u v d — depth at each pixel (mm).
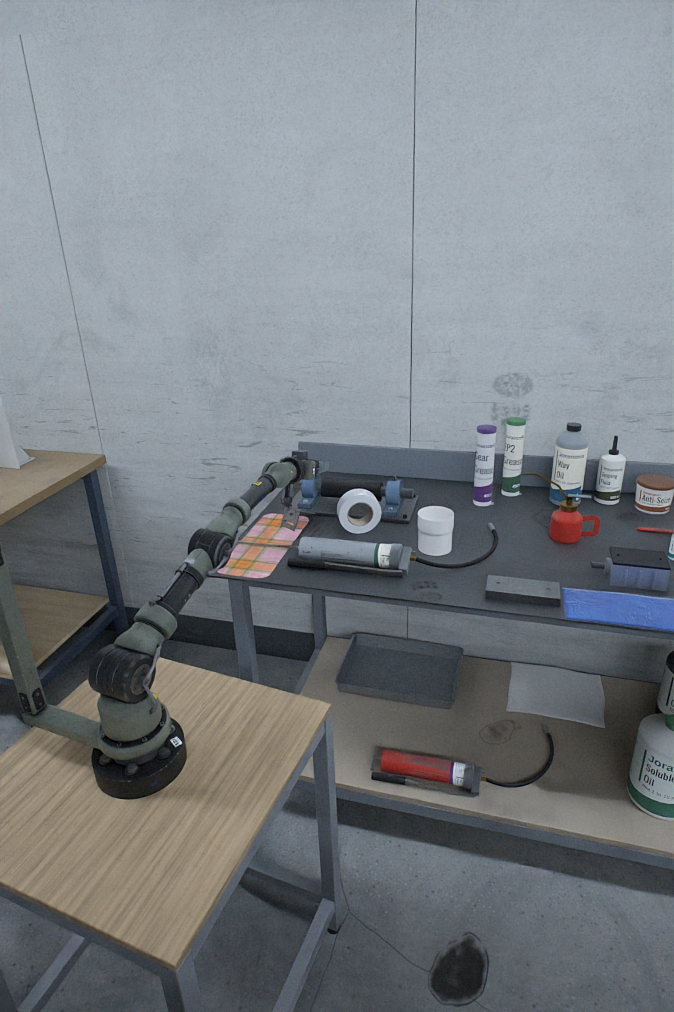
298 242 1945
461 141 1716
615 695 2099
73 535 2701
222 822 1085
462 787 1785
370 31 1672
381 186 1816
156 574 2661
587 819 1678
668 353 1787
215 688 1397
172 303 2142
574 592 1445
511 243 1784
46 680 2276
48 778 1185
